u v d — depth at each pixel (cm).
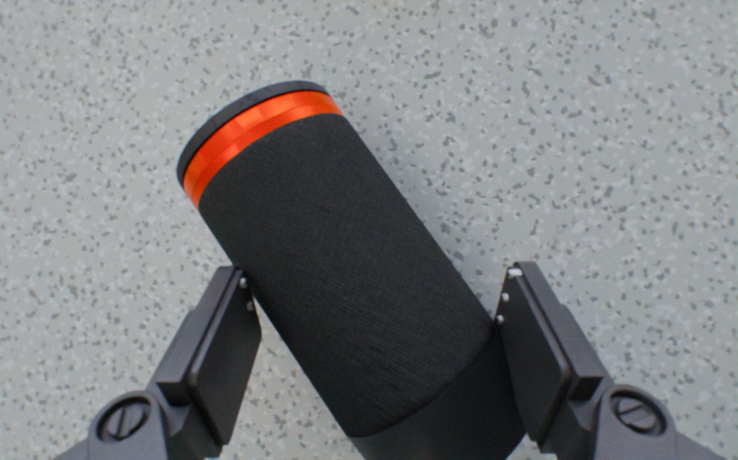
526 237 15.5
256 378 16.1
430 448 9.5
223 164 10.4
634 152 15.4
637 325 15.0
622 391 7.4
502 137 15.8
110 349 16.7
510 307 10.5
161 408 7.4
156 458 6.4
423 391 9.5
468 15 16.2
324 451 15.7
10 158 17.6
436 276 10.6
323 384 10.6
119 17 17.5
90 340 16.8
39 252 17.2
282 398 16.0
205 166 10.6
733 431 14.5
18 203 17.4
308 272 9.9
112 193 17.1
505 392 10.1
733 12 15.4
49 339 16.9
